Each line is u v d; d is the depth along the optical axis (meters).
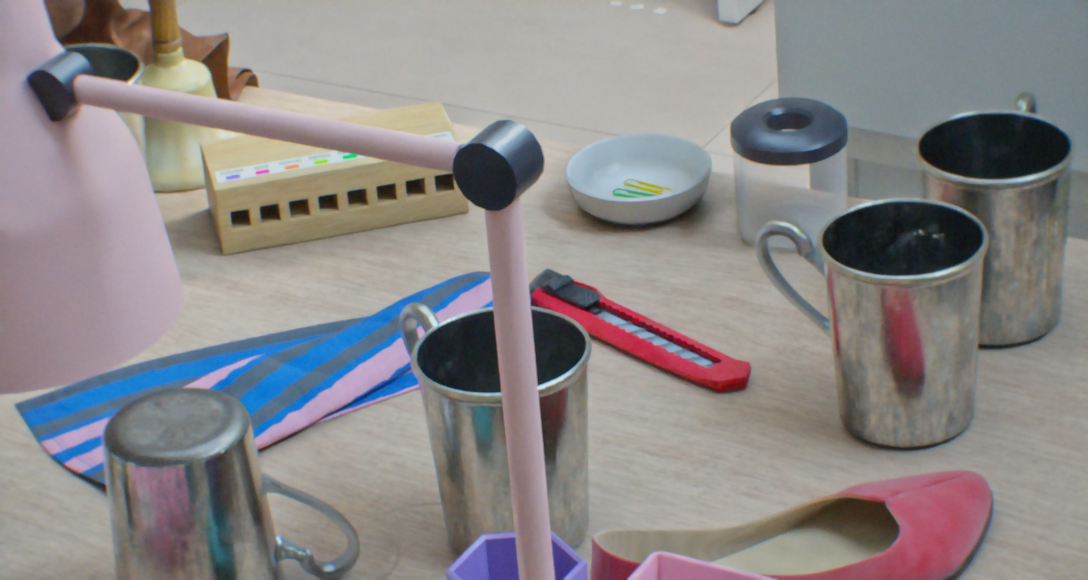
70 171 1.090
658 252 1.657
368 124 1.727
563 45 3.717
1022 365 1.526
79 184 1.091
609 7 3.804
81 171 1.093
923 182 1.522
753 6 3.746
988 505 1.397
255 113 1.046
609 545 1.298
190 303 1.647
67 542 1.453
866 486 1.390
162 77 1.761
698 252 1.653
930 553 1.358
